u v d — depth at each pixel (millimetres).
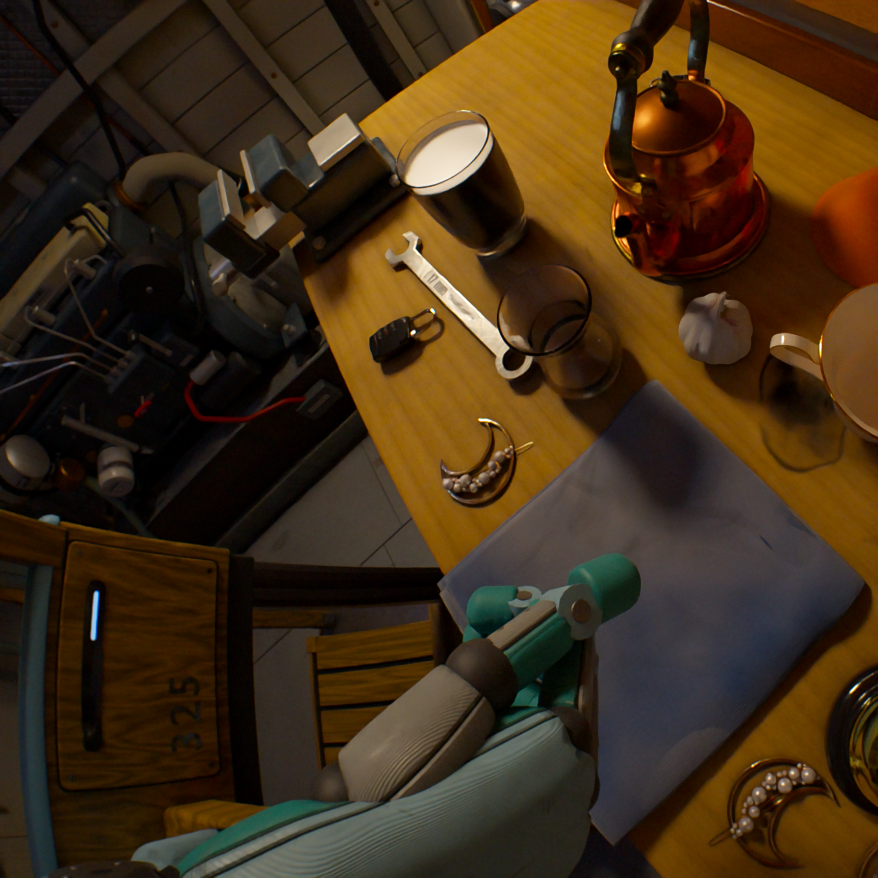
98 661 216
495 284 409
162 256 824
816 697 229
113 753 189
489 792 87
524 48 598
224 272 428
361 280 440
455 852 75
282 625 761
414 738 90
